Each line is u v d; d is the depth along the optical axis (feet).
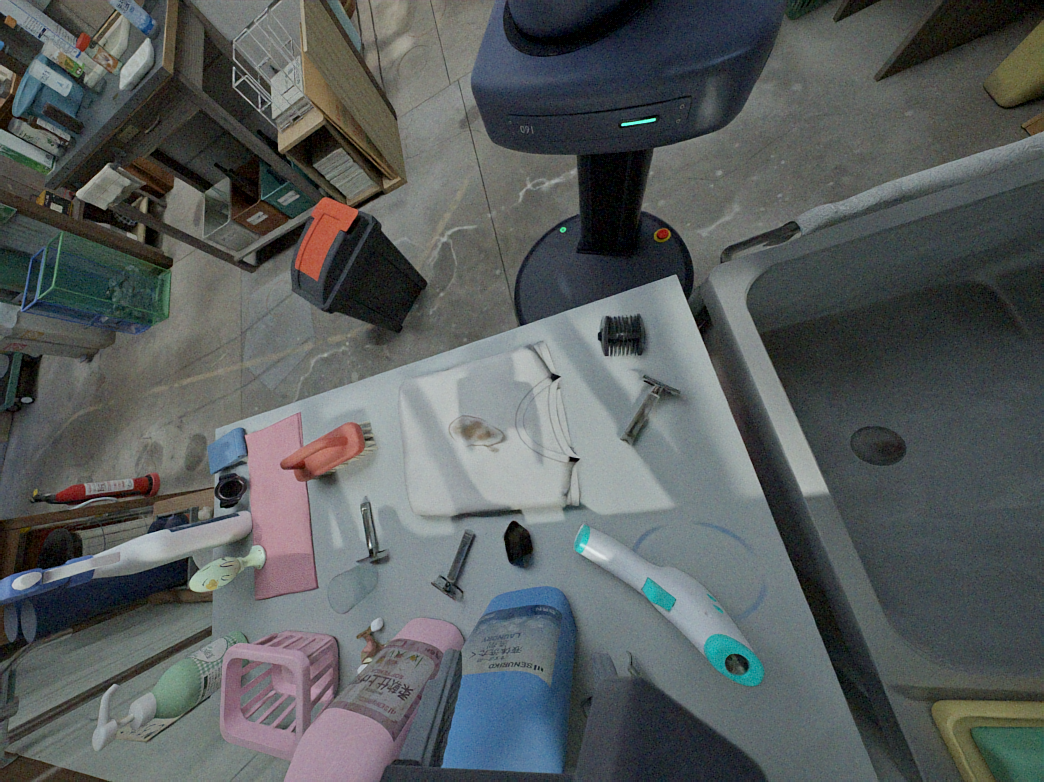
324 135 4.865
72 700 2.147
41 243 6.725
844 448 1.662
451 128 5.229
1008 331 1.514
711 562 1.001
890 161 3.038
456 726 0.657
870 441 1.628
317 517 1.625
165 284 7.977
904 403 1.606
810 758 0.855
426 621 1.278
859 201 1.147
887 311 1.686
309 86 4.009
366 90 4.782
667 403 1.118
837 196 3.148
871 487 1.601
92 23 3.931
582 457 1.194
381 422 1.571
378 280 4.067
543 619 0.945
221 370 6.524
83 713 1.979
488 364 1.342
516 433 1.278
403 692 0.934
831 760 0.840
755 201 3.409
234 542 1.823
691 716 0.168
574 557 1.149
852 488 1.626
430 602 1.325
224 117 3.889
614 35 0.827
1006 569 1.067
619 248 2.957
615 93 0.845
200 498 4.055
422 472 1.379
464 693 0.728
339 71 4.103
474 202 4.807
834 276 1.247
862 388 1.673
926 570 1.145
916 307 1.646
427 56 5.732
